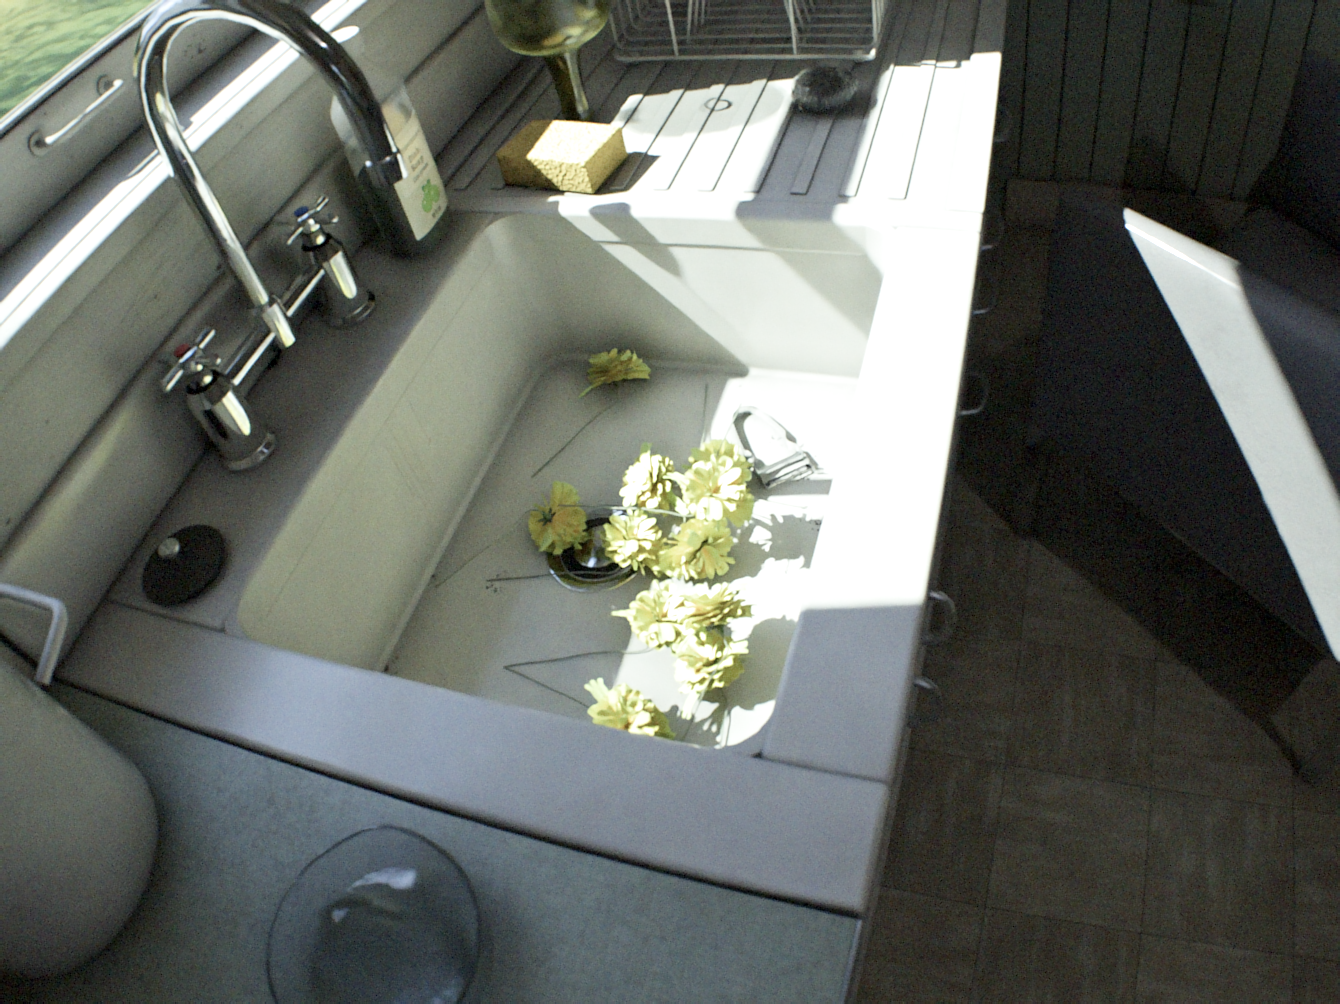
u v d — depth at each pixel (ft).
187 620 2.159
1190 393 3.638
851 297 2.933
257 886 1.694
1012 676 4.941
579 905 1.592
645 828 1.665
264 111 2.501
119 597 2.242
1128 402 3.999
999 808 4.505
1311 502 3.344
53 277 1.997
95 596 2.201
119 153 2.410
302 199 2.738
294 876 1.698
